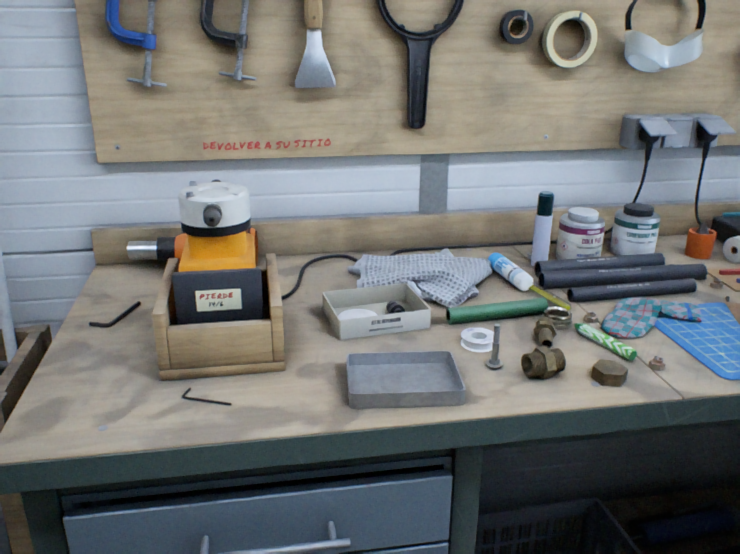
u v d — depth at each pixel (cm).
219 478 85.7
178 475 79.7
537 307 111.4
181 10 119.5
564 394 89.6
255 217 137.8
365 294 114.8
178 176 132.1
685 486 186.9
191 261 93.0
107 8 115.0
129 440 79.3
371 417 84.2
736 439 183.7
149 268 131.4
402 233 141.9
